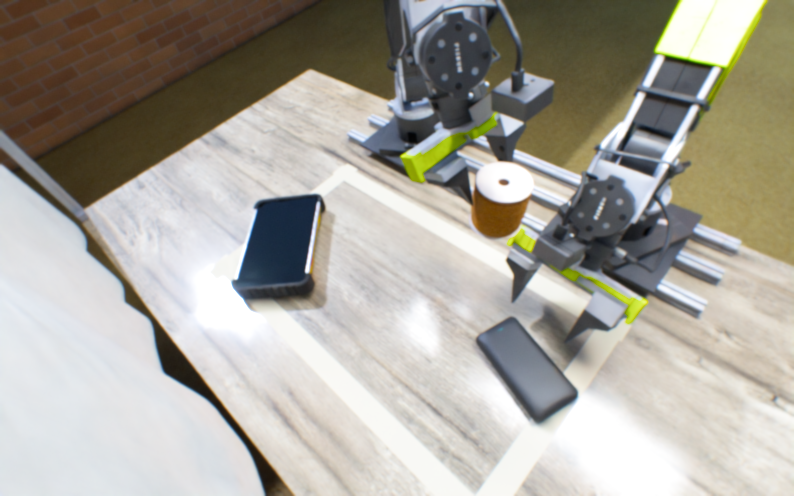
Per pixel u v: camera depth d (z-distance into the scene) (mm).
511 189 494
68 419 239
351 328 661
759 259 638
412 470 523
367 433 559
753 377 536
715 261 646
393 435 552
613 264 621
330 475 533
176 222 875
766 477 470
